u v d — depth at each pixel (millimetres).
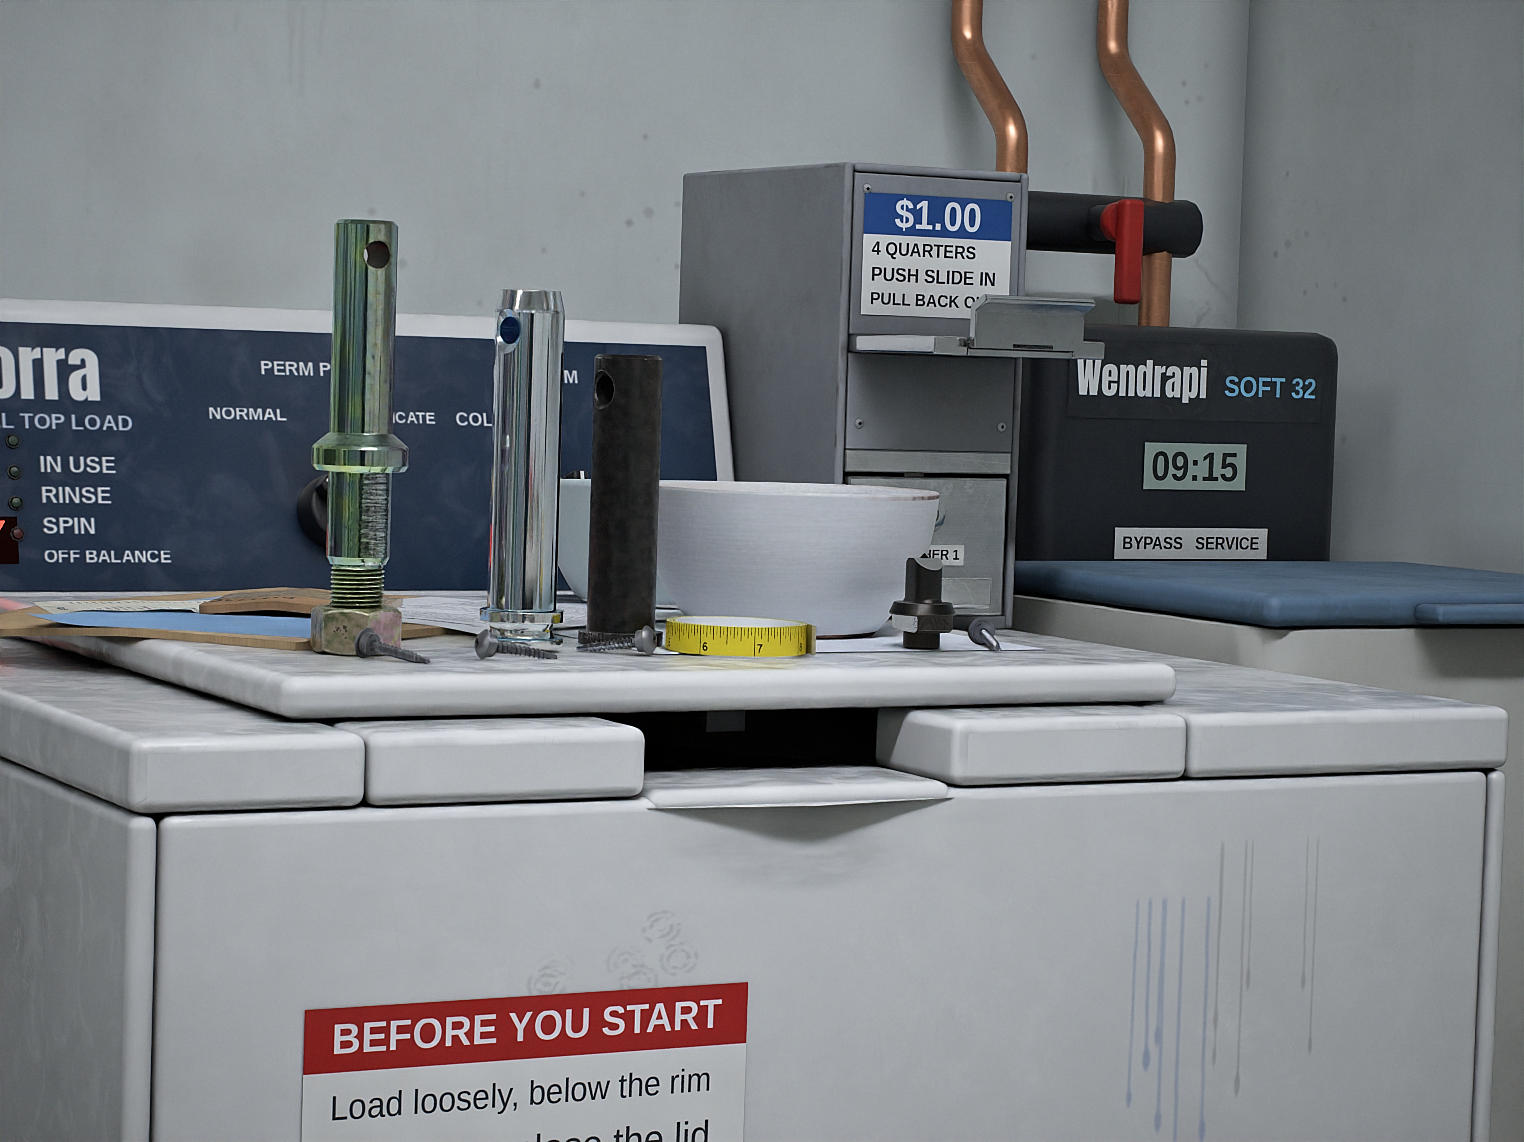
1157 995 1580
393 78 2218
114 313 1933
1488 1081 1676
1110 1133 1573
